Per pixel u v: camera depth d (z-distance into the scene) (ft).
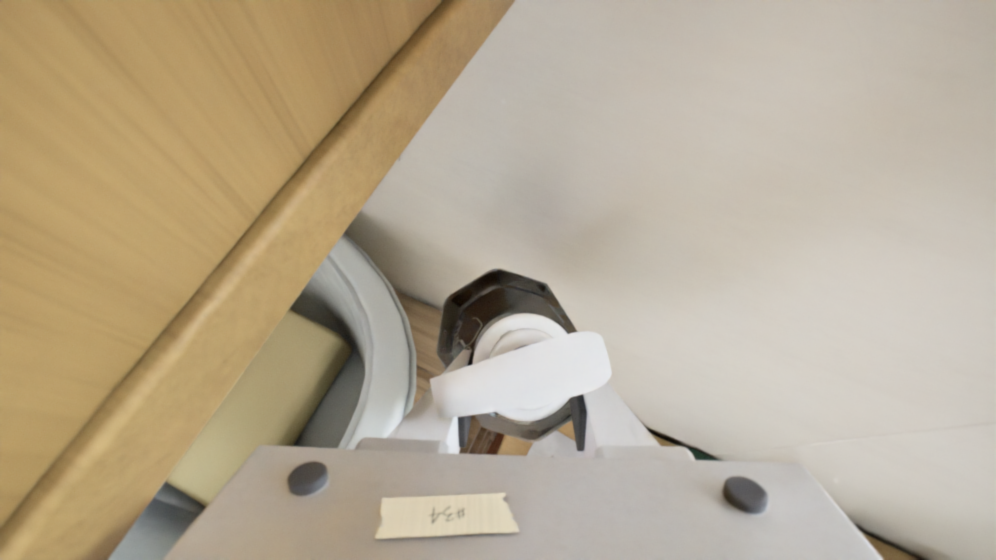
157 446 0.228
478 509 0.210
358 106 0.286
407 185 0.977
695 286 0.807
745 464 0.237
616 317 1.067
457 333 0.519
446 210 0.995
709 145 0.539
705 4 0.410
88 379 0.189
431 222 1.083
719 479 0.227
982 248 0.489
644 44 0.469
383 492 0.222
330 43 0.241
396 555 0.188
